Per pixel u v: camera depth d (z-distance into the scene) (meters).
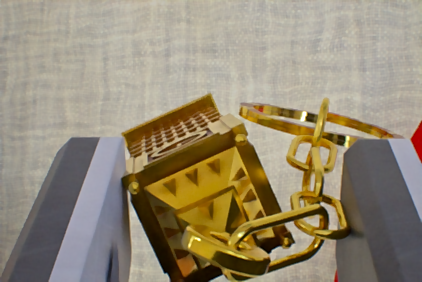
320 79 0.226
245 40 0.236
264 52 0.233
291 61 0.230
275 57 0.232
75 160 0.110
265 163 0.230
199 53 0.242
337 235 0.106
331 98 0.224
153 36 0.250
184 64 0.244
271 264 0.101
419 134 0.200
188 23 0.245
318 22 0.227
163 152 0.124
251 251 0.092
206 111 0.161
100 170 0.107
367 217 0.098
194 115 0.160
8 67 0.273
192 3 0.245
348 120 0.174
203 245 0.089
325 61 0.226
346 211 0.113
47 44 0.267
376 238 0.093
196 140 0.118
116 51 0.255
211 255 0.089
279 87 0.231
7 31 0.275
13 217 0.267
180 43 0.245
